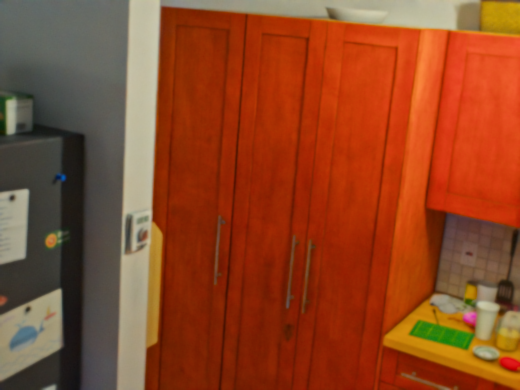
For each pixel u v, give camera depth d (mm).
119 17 1921
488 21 2813
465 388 2745
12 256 1902
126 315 2138
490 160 2828
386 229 2812
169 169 3357
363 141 2808
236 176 3151
